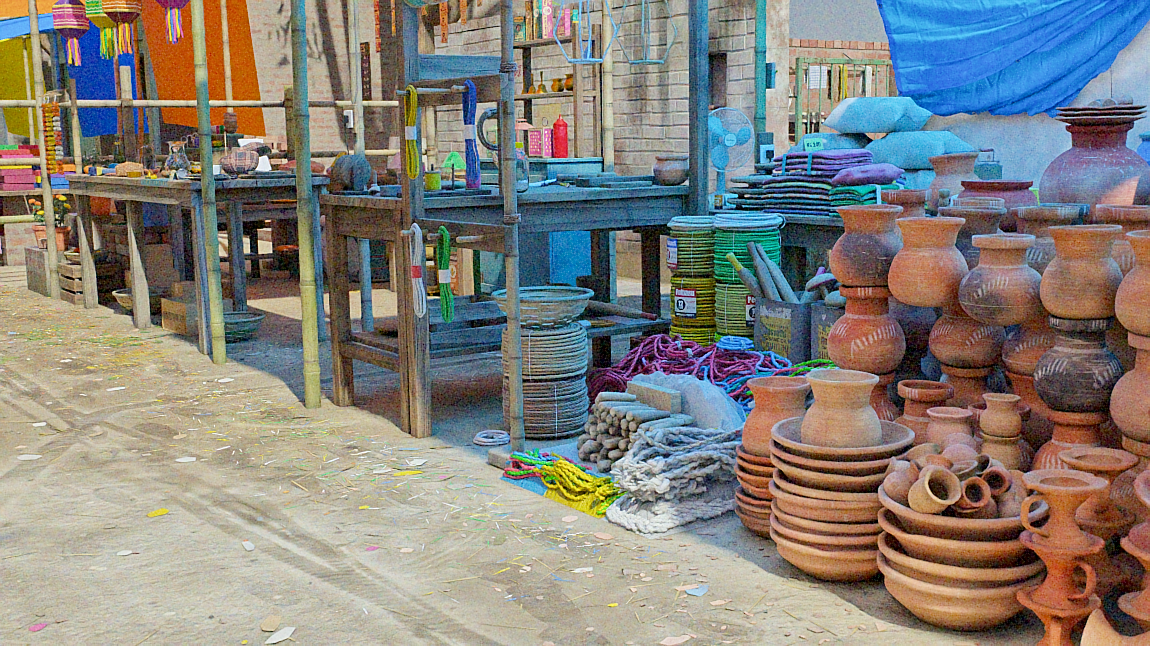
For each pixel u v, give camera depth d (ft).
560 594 8.981
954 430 9.002
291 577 9.486
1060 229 8.674
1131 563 8.511
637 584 9.180
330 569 9.617
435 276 27.642
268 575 9.528
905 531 8.623
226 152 21.420
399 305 13.862
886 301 10.368
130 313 24.372
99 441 13.900
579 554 9.843
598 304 16.398
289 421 14.712
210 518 10.989
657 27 27.083
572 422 13.618
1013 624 8.284
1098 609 7.279
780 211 15.175
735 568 9.481
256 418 14.899
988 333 10.189
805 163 15.660
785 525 9.221
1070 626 7.641
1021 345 9.753
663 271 27.734
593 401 15.073
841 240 10.341
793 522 9.036
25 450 13.549
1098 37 18.400
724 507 10.677
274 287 28.179
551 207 14.760
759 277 13.865
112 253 27.041
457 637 8.263
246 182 19.343
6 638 8.383
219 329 18.545
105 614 8.780
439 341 14.251
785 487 9.076
